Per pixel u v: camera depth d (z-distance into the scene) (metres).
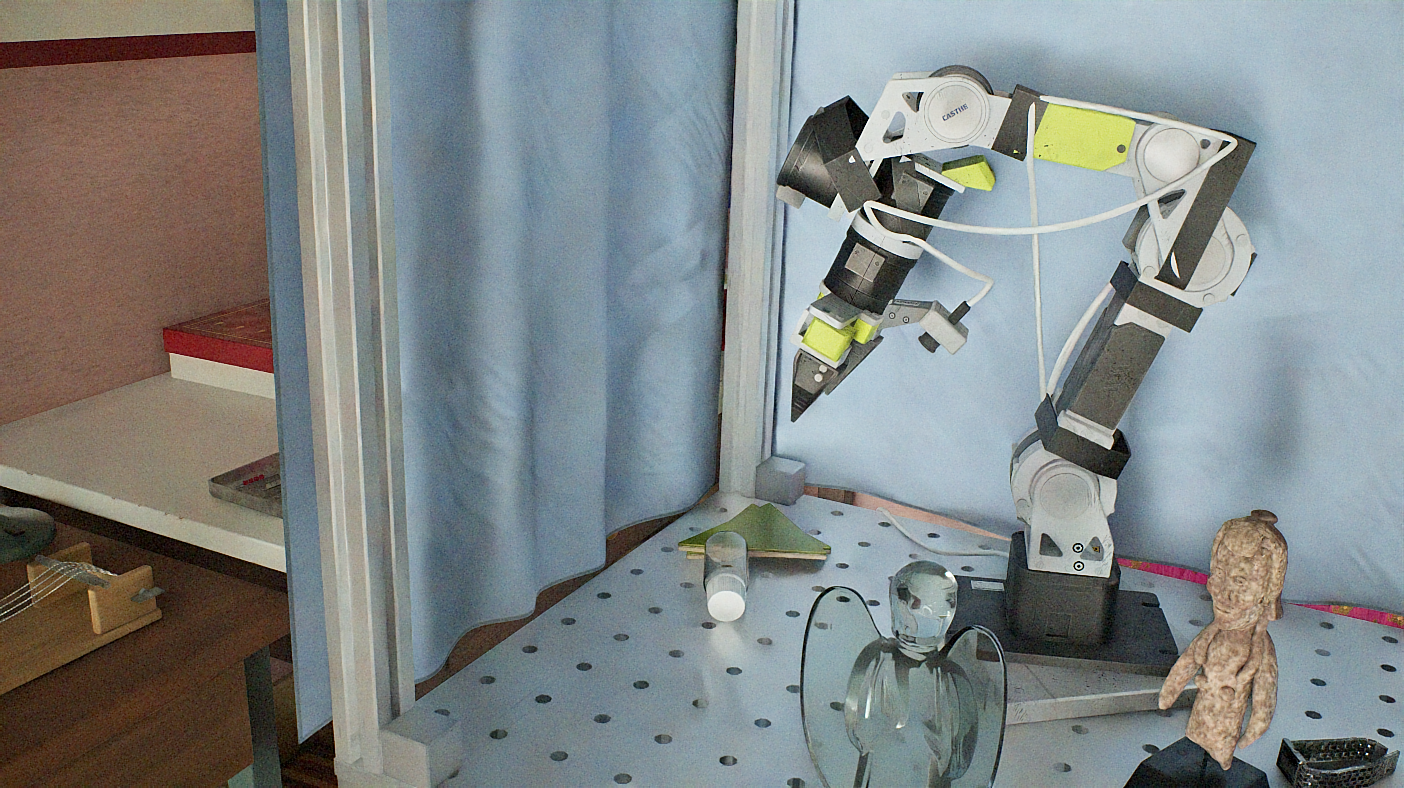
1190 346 1.138
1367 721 0.947
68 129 1.563
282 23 0.746
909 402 1.283
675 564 1.167
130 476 1.407
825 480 1.352
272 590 1.209
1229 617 0.732
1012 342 1.200
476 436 0.995
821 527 1.257
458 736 0.848
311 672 0.876
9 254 1.519
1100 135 0.885
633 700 0.947
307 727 0.882
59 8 1.522
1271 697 0.737
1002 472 1.236
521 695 0.948
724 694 0.960
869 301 0.959
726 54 1.198
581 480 1.111
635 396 1.207
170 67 1.686
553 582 1.118
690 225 1.197
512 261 0.968
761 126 1.205
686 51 1.142
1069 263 1.154
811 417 1.335
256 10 0.722
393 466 0.803
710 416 1.305
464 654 1.350
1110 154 0.887
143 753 1.067
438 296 0.908
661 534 1.228
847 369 1.048
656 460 1.244
